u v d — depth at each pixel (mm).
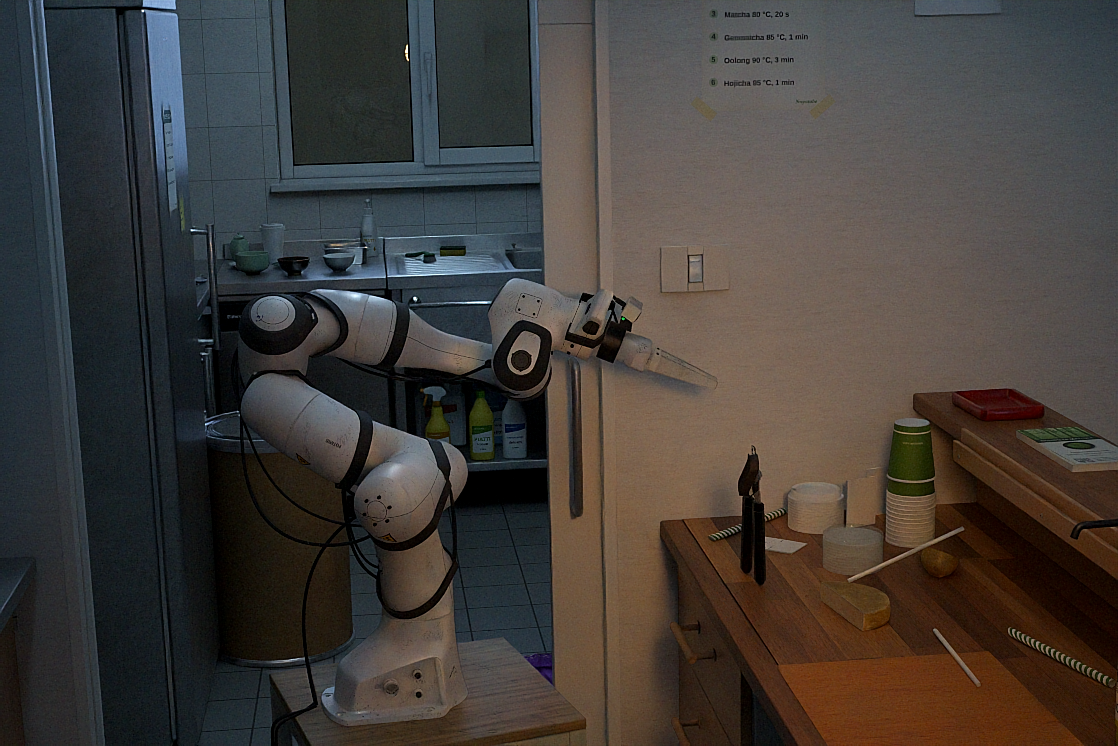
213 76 6282
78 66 3734
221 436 4626
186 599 4008
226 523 4642
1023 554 2679
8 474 2764
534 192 6510
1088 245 2905
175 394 3952
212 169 6349
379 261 6258
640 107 2767
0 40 2628
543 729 2465
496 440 6288
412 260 6293
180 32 6237
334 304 2629
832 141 2816
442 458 2522
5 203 2678
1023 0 2807
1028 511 2365
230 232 6403
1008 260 2894
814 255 2851
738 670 2458
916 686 2159
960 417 2732
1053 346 2934
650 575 2931
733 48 2765
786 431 2908
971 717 2059
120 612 3991
